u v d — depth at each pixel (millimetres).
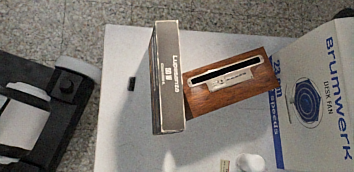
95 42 1605
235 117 860
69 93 1327
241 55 795
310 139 699
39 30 1572
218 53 891
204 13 1744
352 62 611
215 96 760
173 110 649
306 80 710
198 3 1751
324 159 656
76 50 1581
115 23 1644
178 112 649
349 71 607
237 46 905
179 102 654
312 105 689
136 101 823
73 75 1345
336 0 1905
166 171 799
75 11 1622
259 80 789
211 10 1755
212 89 760
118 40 849
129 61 842
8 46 1533
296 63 750
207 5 1758
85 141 1499
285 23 1817
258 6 1811
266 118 874
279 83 827
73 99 1327
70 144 1486
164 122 641
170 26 686
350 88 599
